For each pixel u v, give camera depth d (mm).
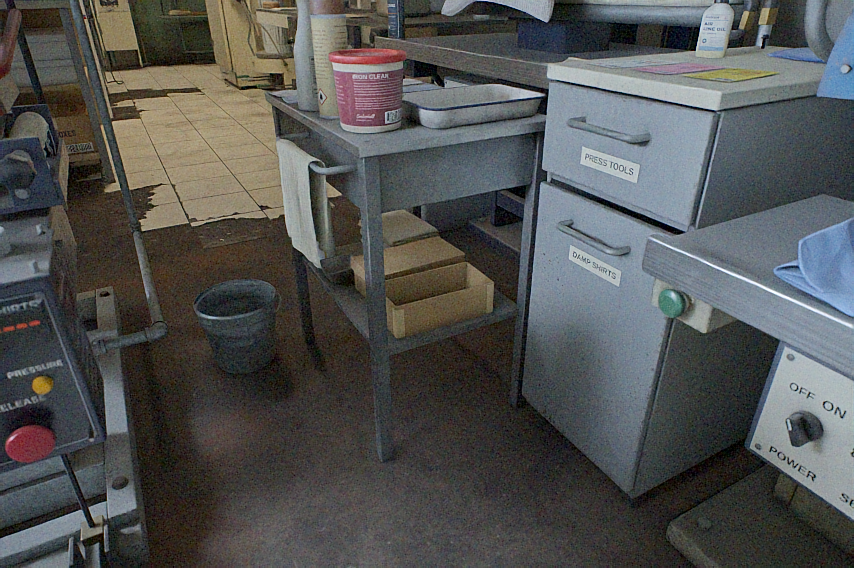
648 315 937
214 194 2909
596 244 948
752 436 685
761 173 861
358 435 1346
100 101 1739
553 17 1629
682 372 997
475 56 1657
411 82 1494
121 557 1011
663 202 856
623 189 920
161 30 7657
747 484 1142
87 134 2994
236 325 1467
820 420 606
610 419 1084
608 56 1659
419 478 1227
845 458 592
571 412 1190
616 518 1132
